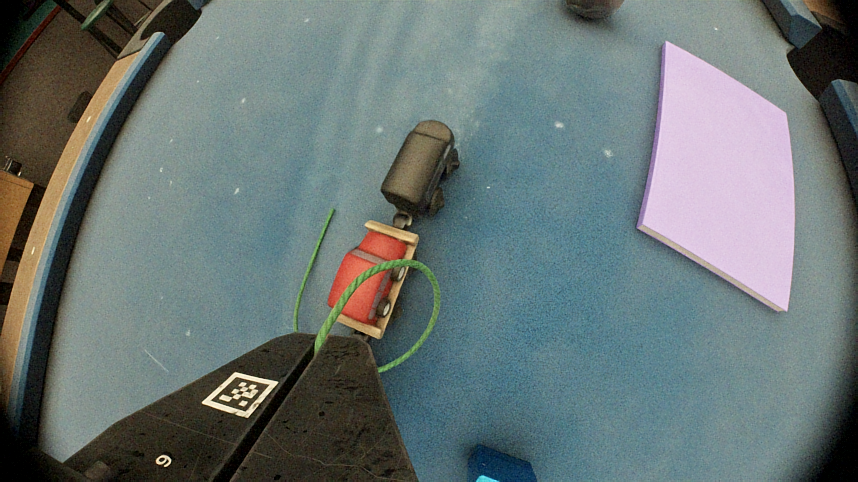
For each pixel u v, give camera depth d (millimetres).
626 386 151
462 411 164
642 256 173
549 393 159
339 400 59
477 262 189
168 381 192
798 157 166
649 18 236
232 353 193
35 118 1251
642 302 165
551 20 245
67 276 258
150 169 272
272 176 232
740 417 124
